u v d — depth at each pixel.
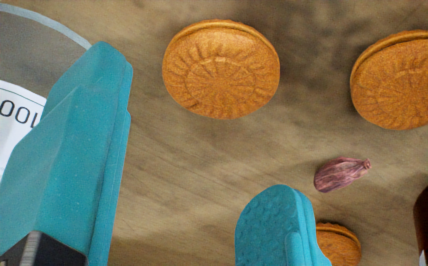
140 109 0.254
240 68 0.210
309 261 0.170
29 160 0.129
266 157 0.273
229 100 0.223
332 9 0.205
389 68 0.204
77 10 0.214
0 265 0.099
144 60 0.231
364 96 0.217
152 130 0.264
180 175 0.290
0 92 0.186
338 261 0.314
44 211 0.105
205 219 0.320
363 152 0.265
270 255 0.180
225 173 0.285
